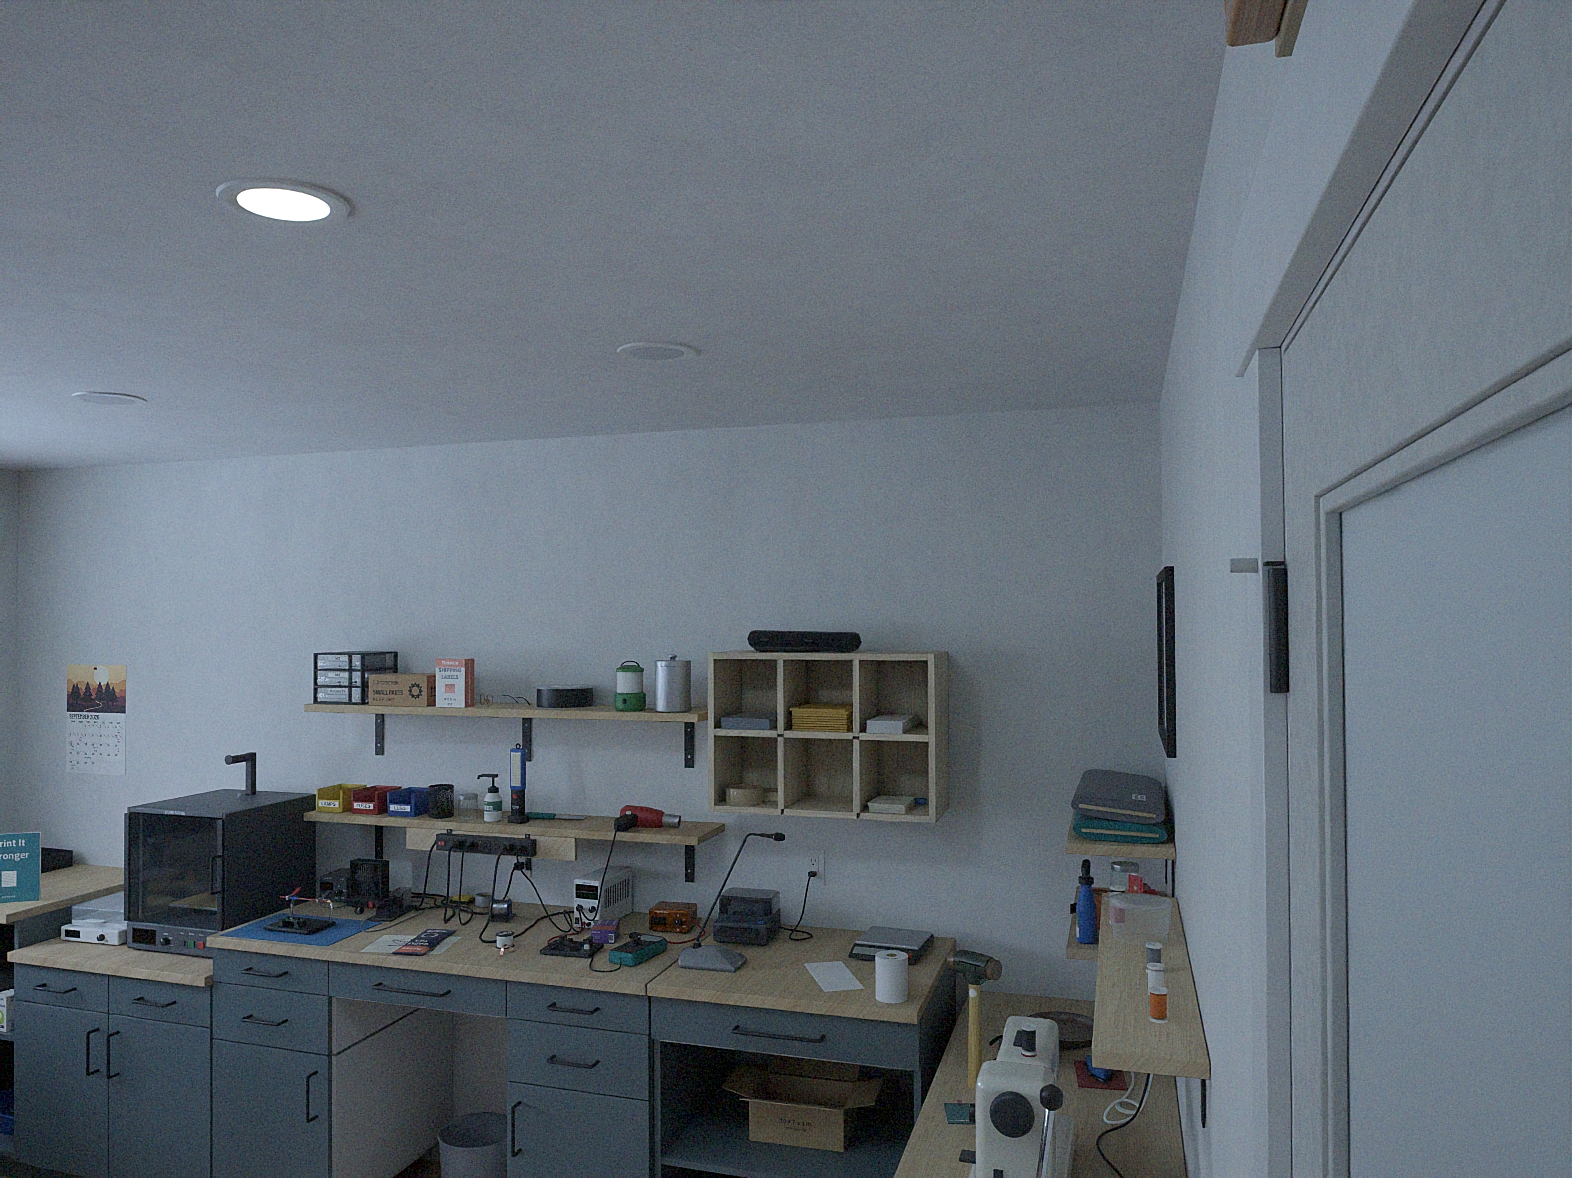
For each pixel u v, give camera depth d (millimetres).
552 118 1327
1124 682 3126
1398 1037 548
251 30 1121
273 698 4011
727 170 1486
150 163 1447
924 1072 2724
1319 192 523
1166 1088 2528
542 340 2391
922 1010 2705
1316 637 689
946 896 3264
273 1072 3227
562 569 3668
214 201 1582
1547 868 353
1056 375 2760
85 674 4282
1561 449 338
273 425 3416
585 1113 2922
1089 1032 2860
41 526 4371
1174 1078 2584
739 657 3200
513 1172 2982
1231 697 1213
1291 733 788
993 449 3251
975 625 3256
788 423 3431
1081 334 2359
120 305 2101
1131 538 3129
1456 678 448
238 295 2043
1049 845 3178
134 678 4210
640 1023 2880
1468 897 435
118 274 1912
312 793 3950
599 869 3497
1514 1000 384
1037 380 2818
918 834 3293
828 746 3374
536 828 3408
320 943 3205
